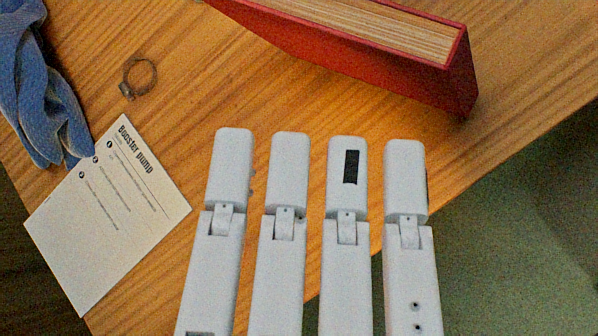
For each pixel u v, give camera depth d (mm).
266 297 143
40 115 558
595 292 1169
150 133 586
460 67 300
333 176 167
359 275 148
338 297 144
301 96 518
